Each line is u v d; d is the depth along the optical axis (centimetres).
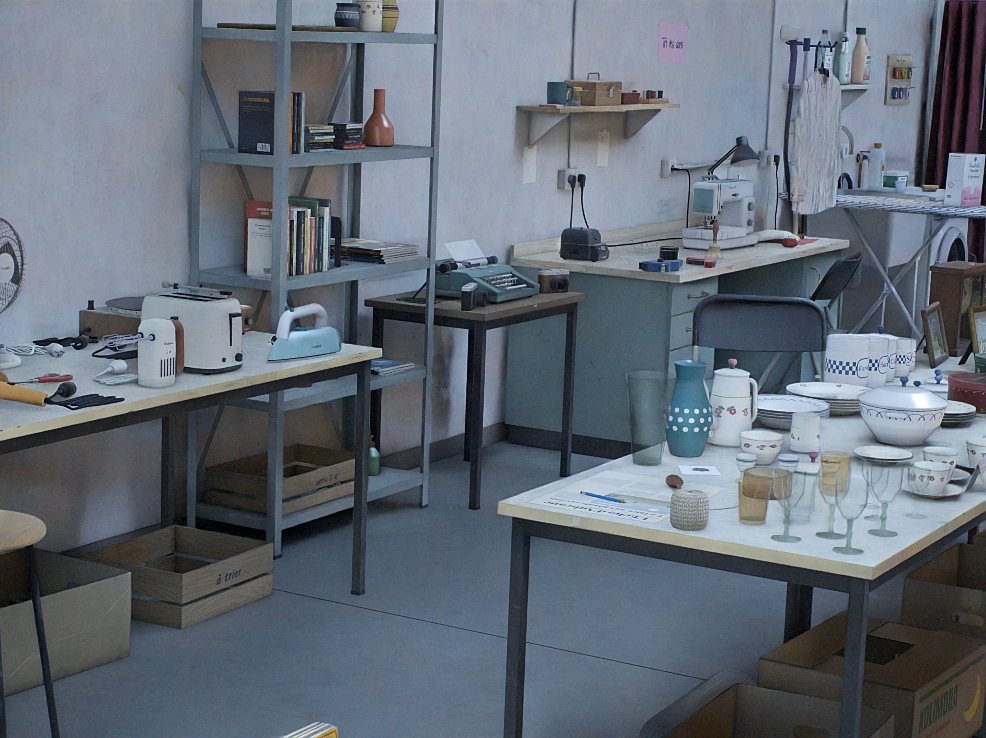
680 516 399.3
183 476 665.0
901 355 585.0
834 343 553.3
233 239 672.9
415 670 544.7
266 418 700.5
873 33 1157.2
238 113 667.3
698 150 974.9
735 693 470.1
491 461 803.4
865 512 421.0
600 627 589.5
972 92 1217.4
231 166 667.5
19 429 474.4
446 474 777.8
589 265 808.4
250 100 636.6
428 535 685.9
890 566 387.0
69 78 596.9
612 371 809.7
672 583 638.7
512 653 423.5
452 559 656.9
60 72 593.4
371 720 505.0
